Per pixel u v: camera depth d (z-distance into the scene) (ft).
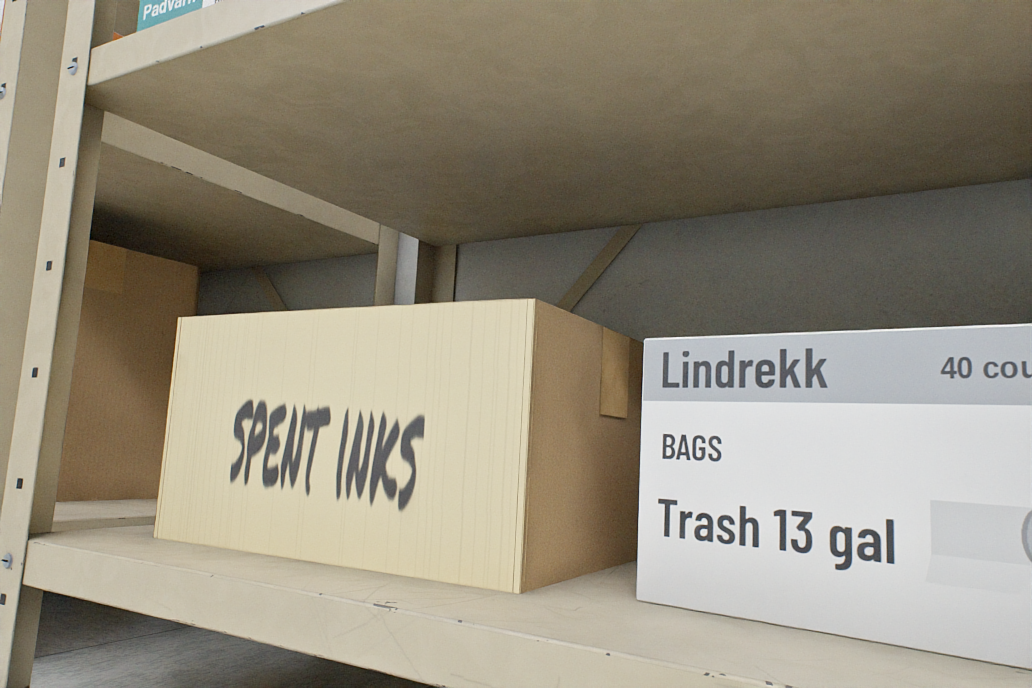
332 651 1.230
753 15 1.404
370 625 1.198
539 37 1.513
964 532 1.081
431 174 2.312
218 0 1.714
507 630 1.081
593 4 1.393
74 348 1.908
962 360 1.110
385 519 1.502
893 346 1.162
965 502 1.085
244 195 2.619
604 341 1.680
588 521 1.604
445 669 1.118
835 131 1.874
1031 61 1.522
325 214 2.932
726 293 2.525
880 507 1.143
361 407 1.567
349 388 1.589
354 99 1.831
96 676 2.029
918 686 0.916
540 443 1.421
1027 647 1.026
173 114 1.979
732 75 1.625
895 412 1.148
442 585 1.387
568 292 2.814
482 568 1.385
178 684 1.991
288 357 1.685
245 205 2.729
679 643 1.053
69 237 1.905
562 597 1.333
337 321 1.630
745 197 2.374
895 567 1.122
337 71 1.697
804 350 1.233
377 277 3.164
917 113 1.761
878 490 1.147
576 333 1.566
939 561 1.093
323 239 3.138
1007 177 2.118
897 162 2.047
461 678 1.102
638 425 1.870
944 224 2.227
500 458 1.397
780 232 2.462
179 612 1.428
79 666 2.107
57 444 1.870
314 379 1.639
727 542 1.260
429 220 2.790
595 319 2.758
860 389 1.179
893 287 2.272
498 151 2.104
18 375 1.990
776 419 1.242
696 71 1.615
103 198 2.741
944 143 1.916
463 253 3.103
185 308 2.960
